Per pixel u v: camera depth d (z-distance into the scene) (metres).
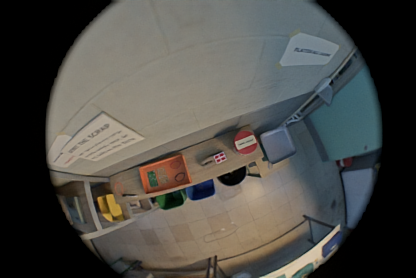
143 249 1.264
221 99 0.383
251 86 0.368
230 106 0.451
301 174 1.561
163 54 0.169
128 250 1.220
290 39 0.199
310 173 1.550
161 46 0.153
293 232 1.282
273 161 0.846
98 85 0.148
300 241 1.198
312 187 1.478
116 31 0.089
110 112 0.225
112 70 0.143
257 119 0.737
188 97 0.313
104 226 1.342
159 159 0.708
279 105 0.637
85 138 0.231
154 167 0.692
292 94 0.546
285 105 0.677
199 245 1.328
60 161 0.225
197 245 1.328
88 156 0.316
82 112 0.169
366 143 0.651
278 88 0.437
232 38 0.184
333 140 1.242
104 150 0.342
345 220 1.111
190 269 1.161
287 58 0.267
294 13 0.125
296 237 1.240
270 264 1.113
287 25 0.159
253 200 1.510
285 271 0.528
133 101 0.237
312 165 1.584
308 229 1.253
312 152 1.645
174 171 0.682
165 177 0.670
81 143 0.235
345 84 0.801
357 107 0.702
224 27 0.155
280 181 1.561
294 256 1.099
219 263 1.204
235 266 1.166
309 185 1.495
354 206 0.929
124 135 0.326
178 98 0.300
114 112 0.233
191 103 0.344
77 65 0.086
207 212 1.491
